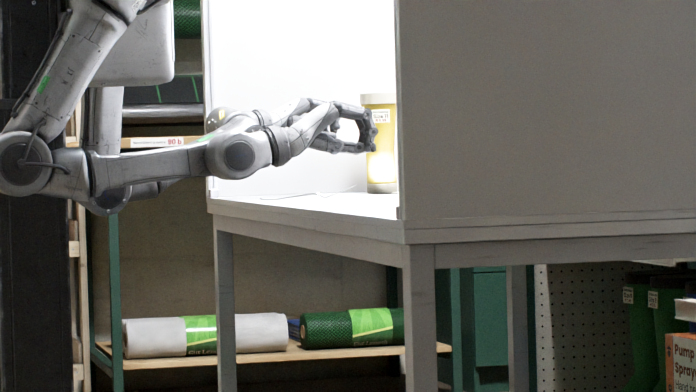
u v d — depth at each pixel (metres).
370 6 3.899
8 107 2.903
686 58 2.459
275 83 3.859
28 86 2.762
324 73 3.881
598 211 2.437
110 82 2.962
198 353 5.538
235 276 6.228
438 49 2.386
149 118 5.504
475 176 2.400
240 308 6.234
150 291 6.165
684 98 2.459
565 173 2.426
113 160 2.796
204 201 6.200
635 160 2.446
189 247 6.191
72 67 2.763
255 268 6.243
